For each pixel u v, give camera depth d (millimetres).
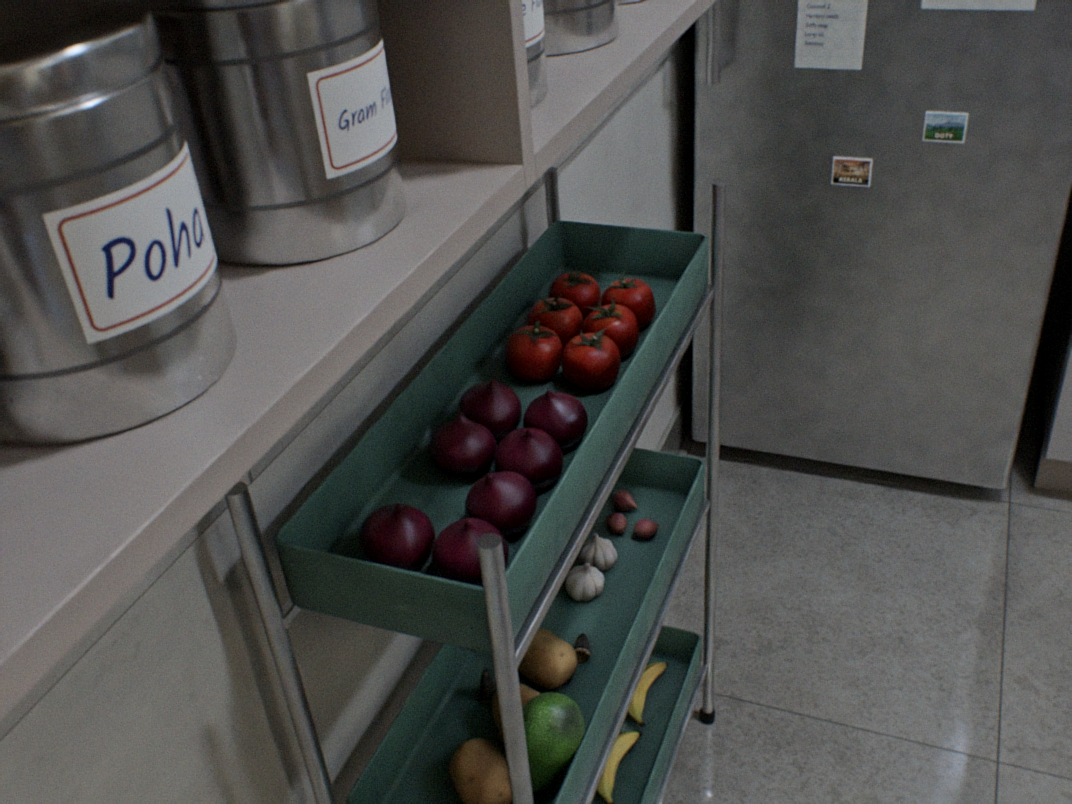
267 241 539
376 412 973
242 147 512
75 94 364
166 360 425
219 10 478
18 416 413
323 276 534
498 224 1148
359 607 762
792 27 1607
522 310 1142
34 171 365
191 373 437
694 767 1508
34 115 359
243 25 481
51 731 651
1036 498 1942
